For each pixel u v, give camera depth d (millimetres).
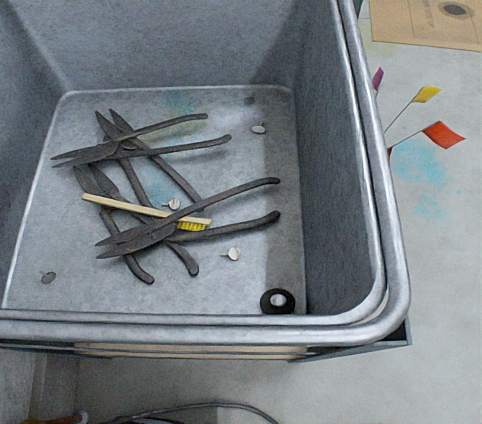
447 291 1156
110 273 619
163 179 693
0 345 581
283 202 666
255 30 657
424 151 1380
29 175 687
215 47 692
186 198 675
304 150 650
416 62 1579
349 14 457
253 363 1084
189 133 736
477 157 1364
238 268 617
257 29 655
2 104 612
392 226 332
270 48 693
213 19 636
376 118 384
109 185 684
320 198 525
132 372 1081
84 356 916
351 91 411
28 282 616
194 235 623
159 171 701
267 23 643
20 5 597
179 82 774
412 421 999
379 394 1035
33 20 627
